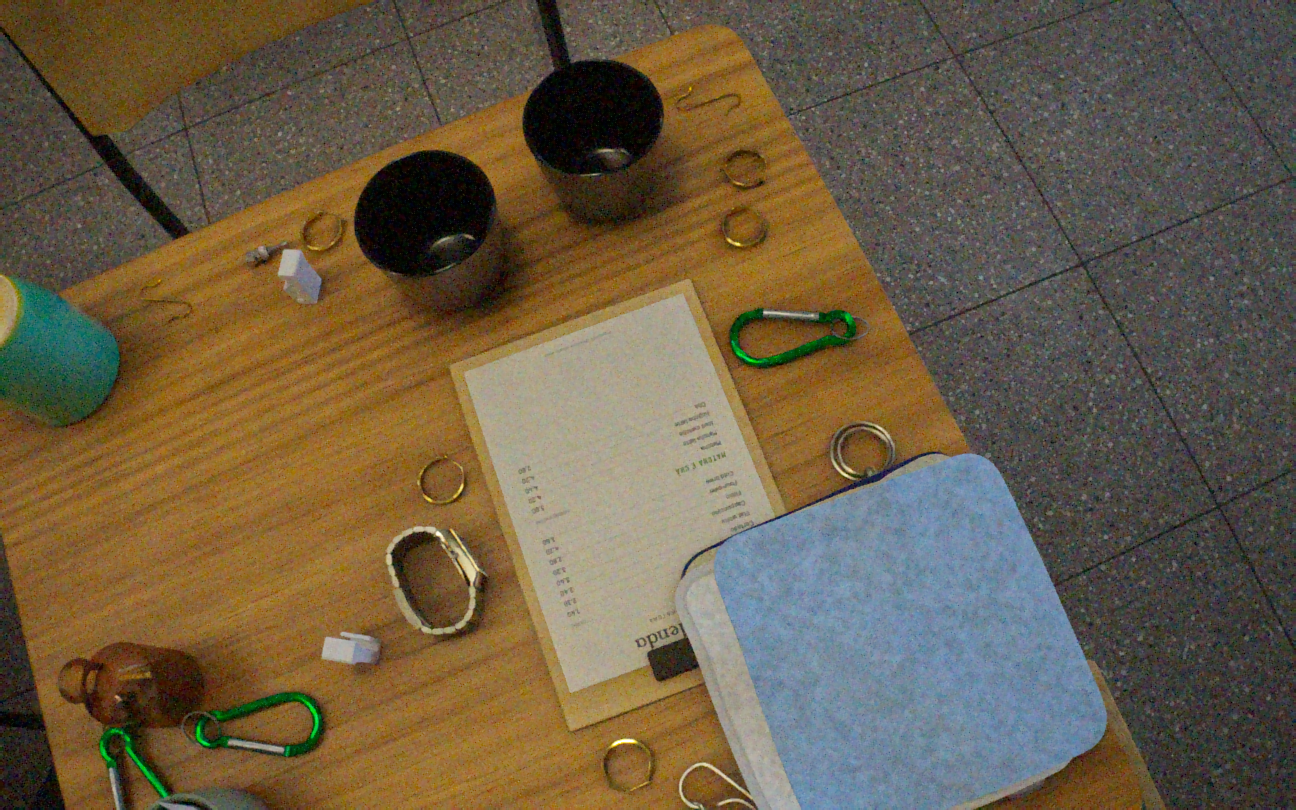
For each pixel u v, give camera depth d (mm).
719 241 654
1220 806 1204
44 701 585
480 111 693
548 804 556
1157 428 1355
